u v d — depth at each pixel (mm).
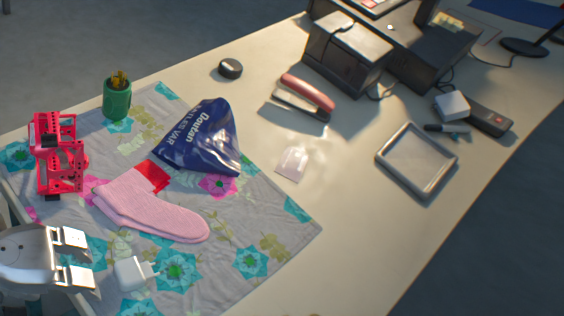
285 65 1064
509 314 1341
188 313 611
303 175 800
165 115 932
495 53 1127
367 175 788
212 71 1044
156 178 801
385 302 584
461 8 1360
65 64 2564
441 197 730
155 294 638
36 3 3089
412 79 971
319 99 892
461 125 884
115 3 3082
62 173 738
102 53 2641
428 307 1368
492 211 1676
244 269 660
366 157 825
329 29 975
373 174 789
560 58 1101
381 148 821
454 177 765
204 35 2788
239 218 735
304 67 1058
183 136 829
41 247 518
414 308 1371
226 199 767
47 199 768
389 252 652
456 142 842
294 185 783
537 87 993
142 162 832
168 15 2966
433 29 1039
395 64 1007
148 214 743
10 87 2417
